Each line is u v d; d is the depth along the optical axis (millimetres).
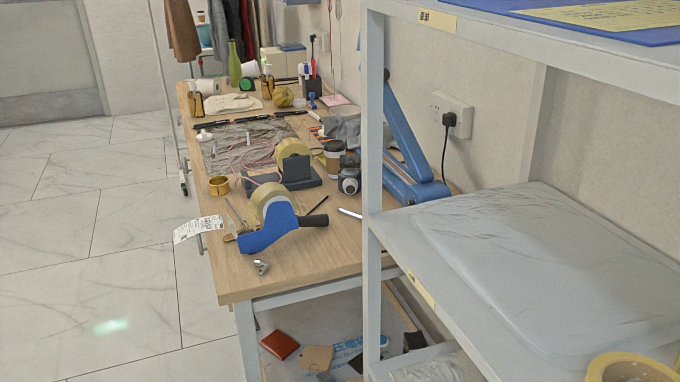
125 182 3203
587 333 630
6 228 2724
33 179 3279
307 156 1386
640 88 344
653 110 800
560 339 622
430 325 1796
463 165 1383
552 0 591
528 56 446
